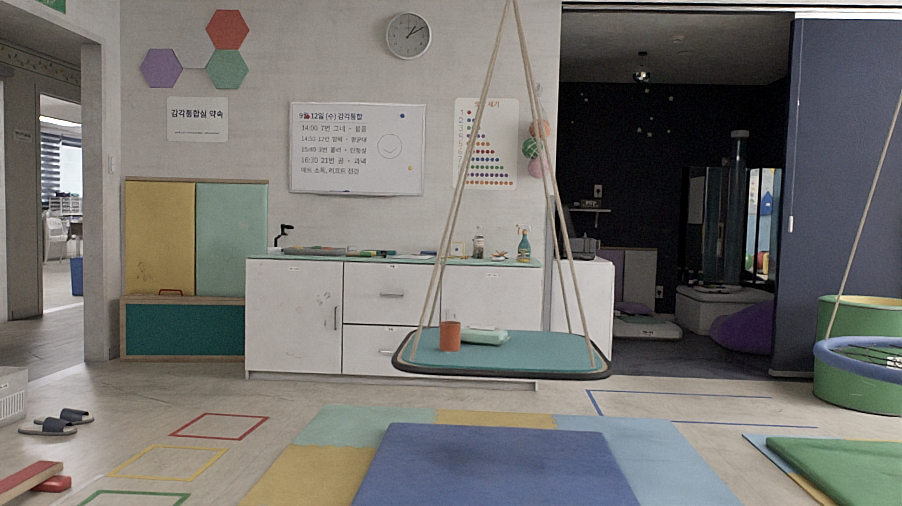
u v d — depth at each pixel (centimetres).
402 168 424.9
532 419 326.2
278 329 384.0
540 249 424.8
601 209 656.1
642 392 386.1
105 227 419.1
